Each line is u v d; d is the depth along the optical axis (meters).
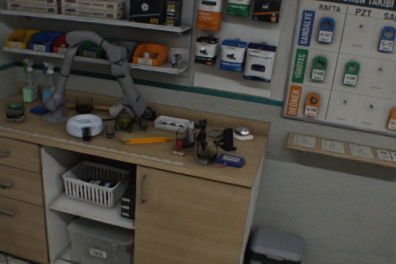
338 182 2.171
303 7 1.893
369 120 1.994
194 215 1.852
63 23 2.258
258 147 2.017
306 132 2.123
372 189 2.133
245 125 2.181
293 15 1.935
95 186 2.083
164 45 2.142
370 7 1.812
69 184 2.142
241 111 2.178
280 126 2.149
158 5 1.951
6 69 2.382
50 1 2.080
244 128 2.108
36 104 2.331
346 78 1.936
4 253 2.411
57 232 2.246
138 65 2.035
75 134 1.946
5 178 2.090
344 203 2.204
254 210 2.287
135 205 1.923
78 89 2.398
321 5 1.868
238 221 1.801
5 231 2.236
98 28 2.213
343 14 1.855
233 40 2.002
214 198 1.792
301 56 1.976
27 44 2.190
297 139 2.046
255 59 1.943
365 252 2.273
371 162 1.901
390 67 1.880
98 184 2.200
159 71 2.016
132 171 2.473
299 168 2.203
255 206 2.309
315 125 2.097
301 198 2.262
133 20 2.007
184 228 1.892
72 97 2.407
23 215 2.149
